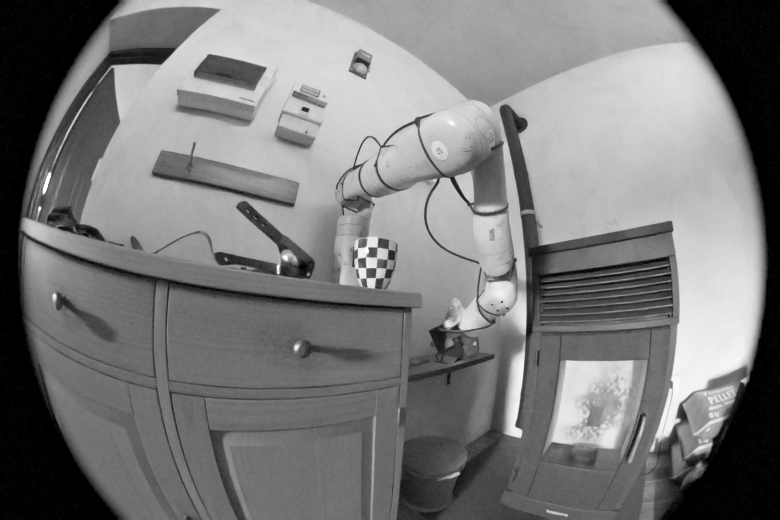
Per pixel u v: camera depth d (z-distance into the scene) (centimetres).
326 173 75.4
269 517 20.0
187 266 22.2
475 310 50.2
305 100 64.2
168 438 15.5
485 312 47.1
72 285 8.8
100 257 12.9
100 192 25.7
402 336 44.3
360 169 47.8
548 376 54.9
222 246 52.8
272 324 30.0
